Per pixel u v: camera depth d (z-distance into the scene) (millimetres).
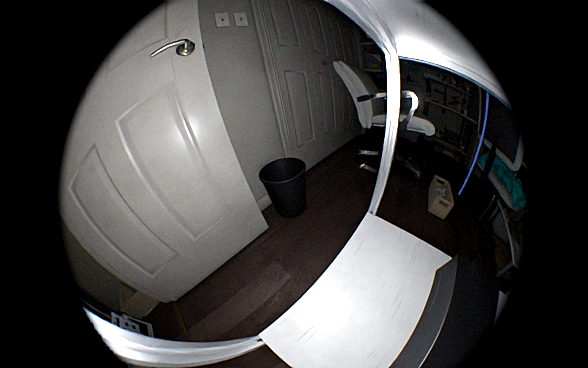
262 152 745
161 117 222
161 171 293
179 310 413
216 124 368
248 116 585
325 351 185
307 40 531
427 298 192
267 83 554
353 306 263
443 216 536
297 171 817
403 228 610
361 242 399
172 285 421
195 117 306
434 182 639
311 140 1053
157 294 372
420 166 999
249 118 595
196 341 296
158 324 291
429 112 1210
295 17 344
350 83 714
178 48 115
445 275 172
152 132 221
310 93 818
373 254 358
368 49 949
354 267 345
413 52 84
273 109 663
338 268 355
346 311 258
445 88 649
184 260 454
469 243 333
